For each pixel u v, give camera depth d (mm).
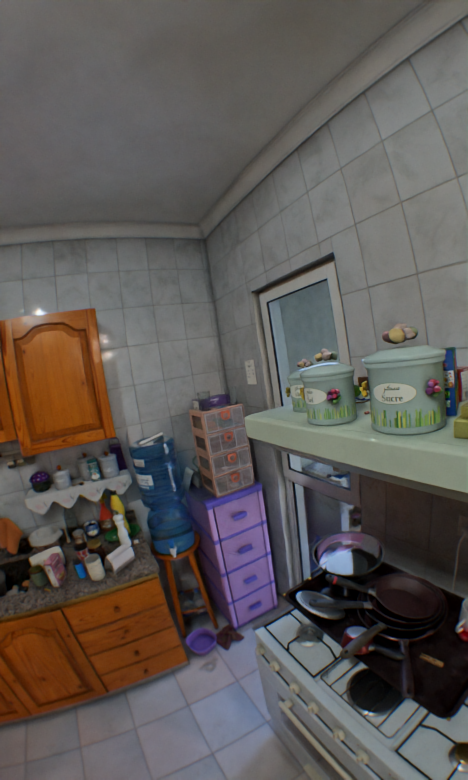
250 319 1701
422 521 921
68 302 1593
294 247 1267
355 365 1109
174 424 1939
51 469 1555
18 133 741
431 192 689
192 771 762
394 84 639
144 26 486
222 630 1695
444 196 659
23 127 723
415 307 842
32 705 901
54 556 1150
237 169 1329
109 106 765
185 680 1303
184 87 752
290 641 769
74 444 1375
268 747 864
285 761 783
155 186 1365
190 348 1987
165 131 967
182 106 844
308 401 629
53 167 999
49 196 1196
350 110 811
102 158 1043
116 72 627
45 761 713
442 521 848
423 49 510
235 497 1658
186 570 1976
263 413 852
